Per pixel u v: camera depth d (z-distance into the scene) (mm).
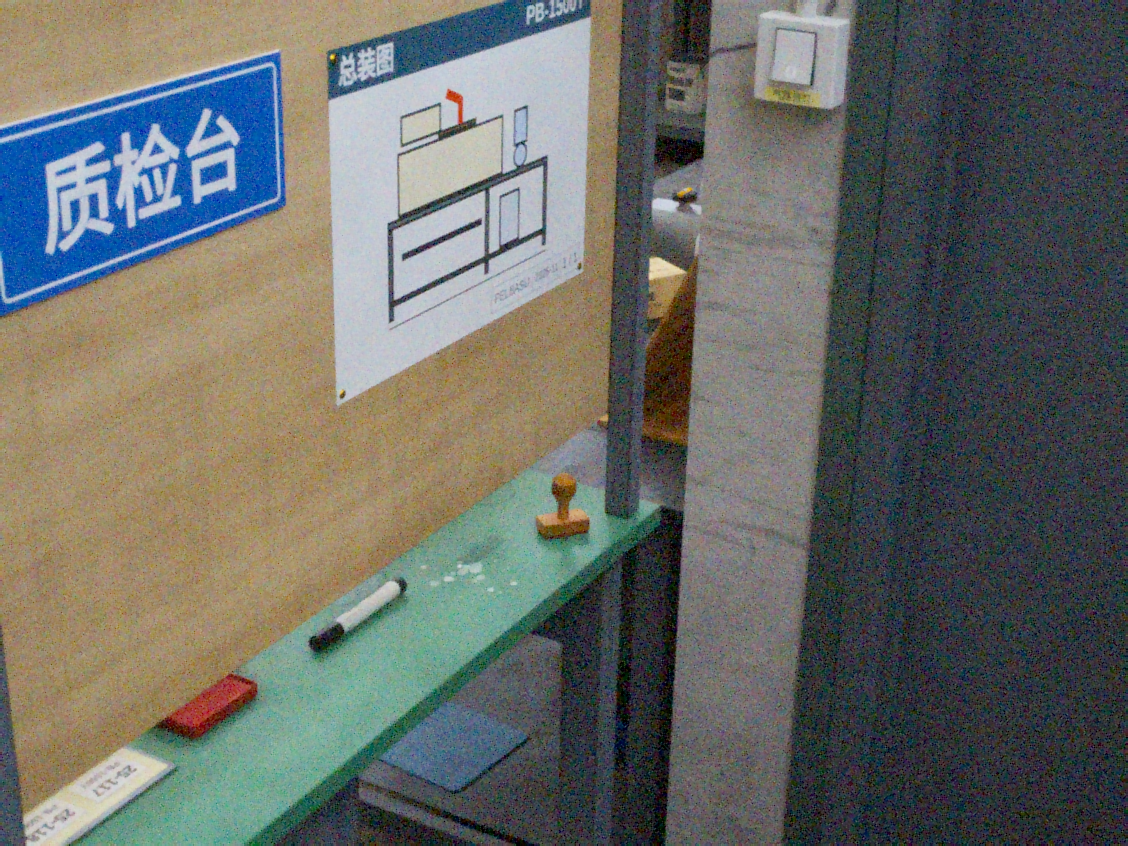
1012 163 1860
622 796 2679
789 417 2000
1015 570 2014
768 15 1820
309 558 1534
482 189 1648
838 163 1870
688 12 6909
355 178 1471
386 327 1559
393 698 1666
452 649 1748
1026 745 2081
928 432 2010
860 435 1963
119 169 1225
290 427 1469
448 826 2606
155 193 1262
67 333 1220
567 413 1896
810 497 2021
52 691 1286
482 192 1649
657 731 2321
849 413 1954
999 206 1883
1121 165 1805
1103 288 1856
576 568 1906
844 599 2043
